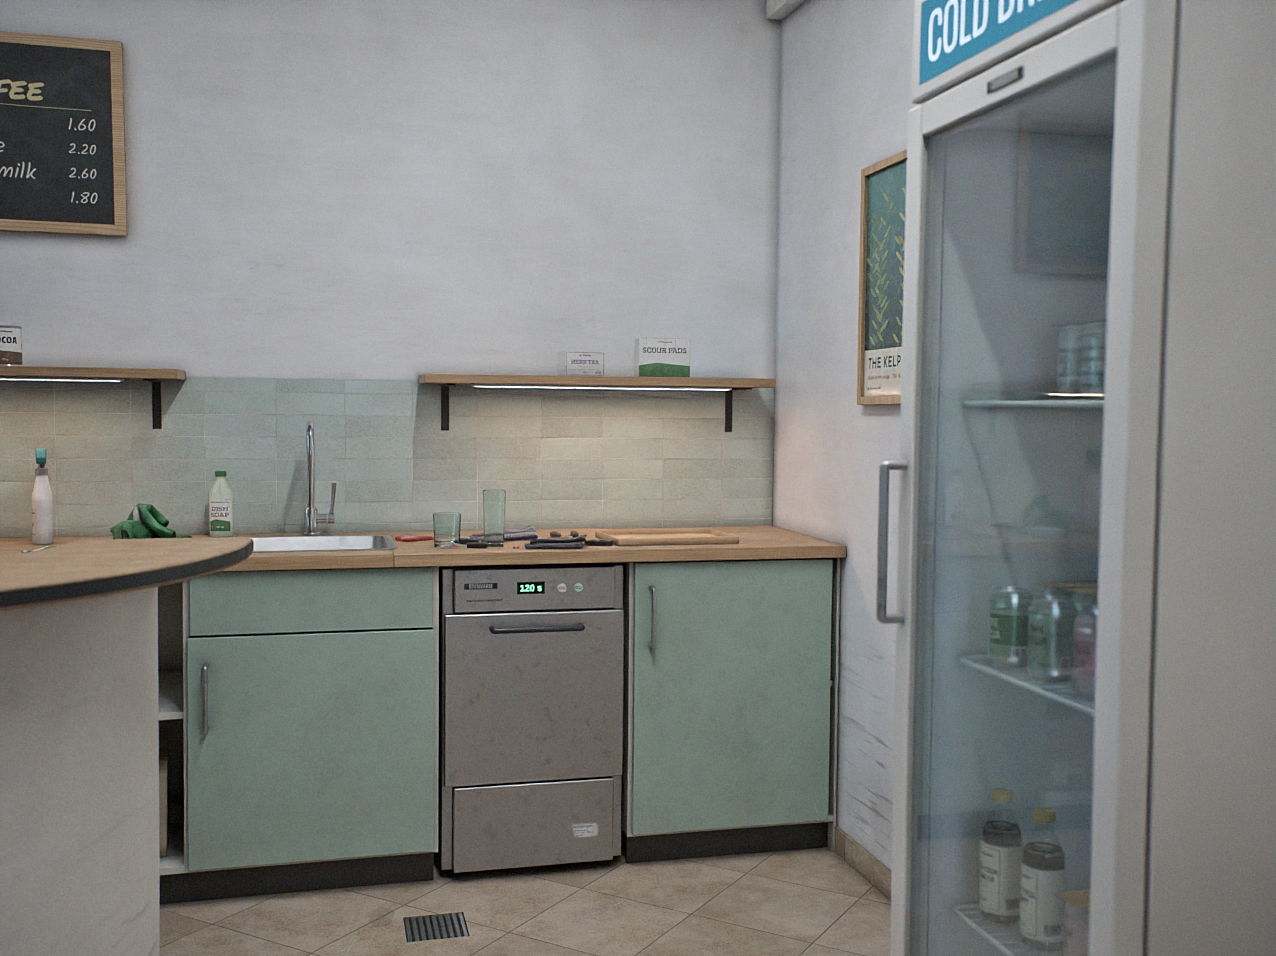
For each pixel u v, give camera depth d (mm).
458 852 3404
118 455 3673
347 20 3763
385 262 3832
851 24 3553
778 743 3597
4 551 3271
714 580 3520
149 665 2156
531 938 3067
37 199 3564
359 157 3795
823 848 3710
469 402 3911
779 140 4107
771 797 3602
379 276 3830
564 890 3370
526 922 3161
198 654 3195
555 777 3456
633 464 4053
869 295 3416
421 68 3823
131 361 3674
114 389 3660
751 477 4154
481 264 3903
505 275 3923
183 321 3702
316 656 3266
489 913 3215
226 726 3222
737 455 4137
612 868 3532
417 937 3069
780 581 3569
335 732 3290
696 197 4058
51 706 1869
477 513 3939
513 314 3936
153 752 2190
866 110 3457
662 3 3992
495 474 3945
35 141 3555
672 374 3885
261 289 3749
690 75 4029
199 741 3208
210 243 3707
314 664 3266
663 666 3499
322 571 3258
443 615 3385
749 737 3574
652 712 3499
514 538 3624
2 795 1800
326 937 3068
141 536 3356
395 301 3846
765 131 4101
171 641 3725
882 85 3359
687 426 4089
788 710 3599
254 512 3775
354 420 3830
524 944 3033
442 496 3909
